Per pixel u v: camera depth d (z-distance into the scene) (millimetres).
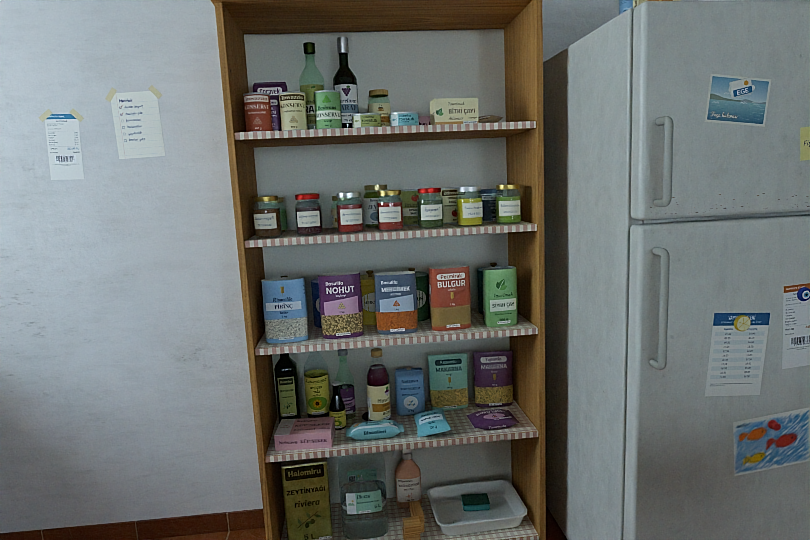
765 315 1296
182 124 1774
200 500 1979
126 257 1820
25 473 1896
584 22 1858
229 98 1463
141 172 1784
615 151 1318
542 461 1728
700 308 1276
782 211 1264
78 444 1900
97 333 1849
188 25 1730
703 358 1297
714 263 1262
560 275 1719
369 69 1788
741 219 1264
